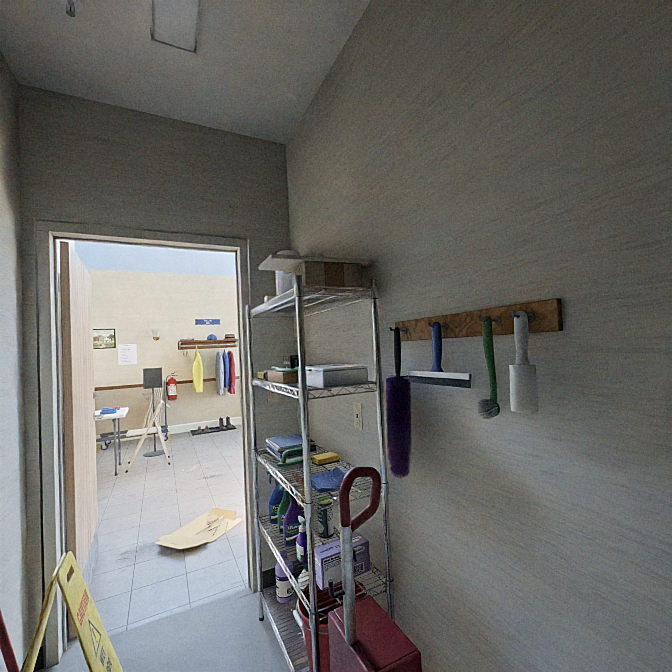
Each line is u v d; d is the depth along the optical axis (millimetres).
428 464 1148
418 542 1206
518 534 862
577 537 739
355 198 1517
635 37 625
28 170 1686
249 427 2085
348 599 857
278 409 2183
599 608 705
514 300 853
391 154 1278
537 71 786
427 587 1171
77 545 1826
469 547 1003
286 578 1762
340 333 1680
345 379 1282
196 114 1967
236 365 6964
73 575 1420
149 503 3381
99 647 1427
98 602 2035
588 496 717
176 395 6331
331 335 1769
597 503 703
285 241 2262
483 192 925
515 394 760
